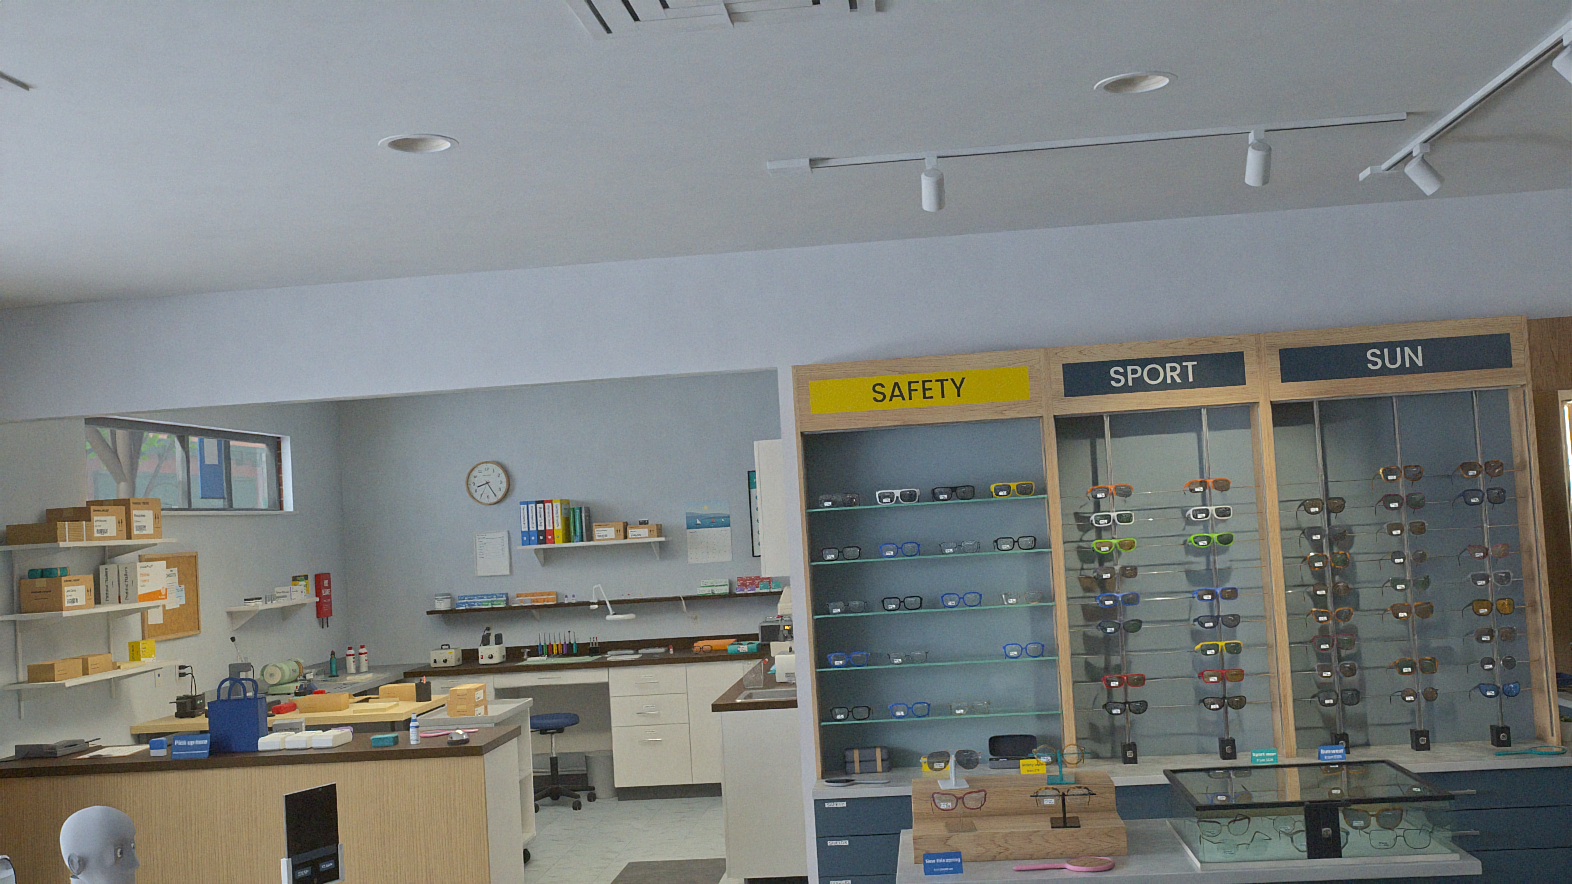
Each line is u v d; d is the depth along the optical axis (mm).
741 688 7706
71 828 3521
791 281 5762
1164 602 5568
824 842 5274
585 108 3693
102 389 5995
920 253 5721
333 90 3424
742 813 7082
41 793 5992
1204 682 5544
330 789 3963
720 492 10414
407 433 10630
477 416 10589
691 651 10147
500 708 8060
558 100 3611
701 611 10395
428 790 5851
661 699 9770
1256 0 3187
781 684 7780
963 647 5628
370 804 5869
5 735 6660
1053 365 5460
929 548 5653
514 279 5860
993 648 5618
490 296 5866
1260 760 5265
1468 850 5079
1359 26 3411
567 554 10495
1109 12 3207
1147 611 5572
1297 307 5588
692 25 3091
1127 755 5407
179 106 3475
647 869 7785
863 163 4367
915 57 3441
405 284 5899
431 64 3280
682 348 5790
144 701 7838
